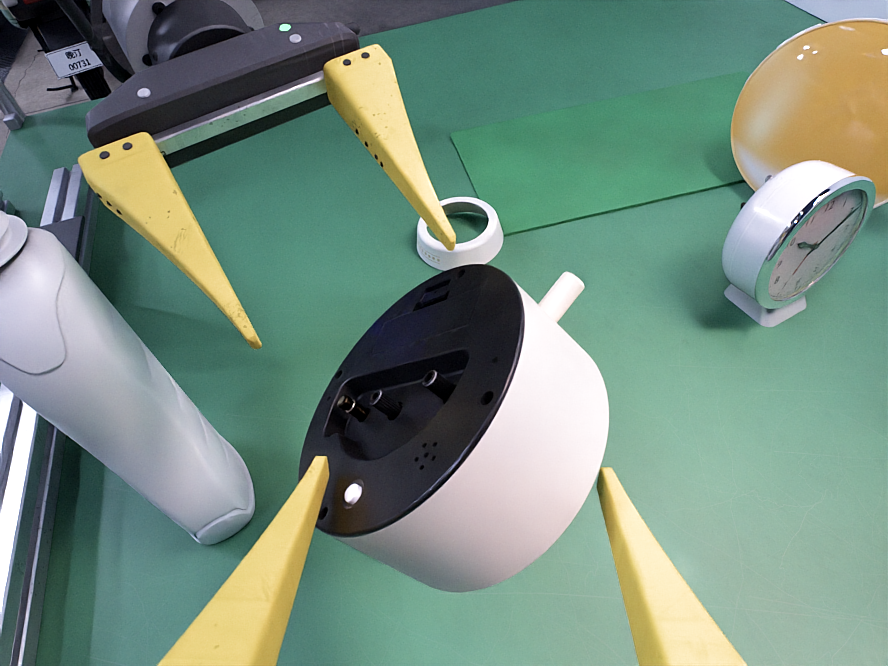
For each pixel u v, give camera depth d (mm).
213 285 227
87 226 662
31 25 2339
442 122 762
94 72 2335
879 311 498
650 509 406
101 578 412
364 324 545
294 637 375
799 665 338
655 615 133
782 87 530
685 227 589
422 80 841
